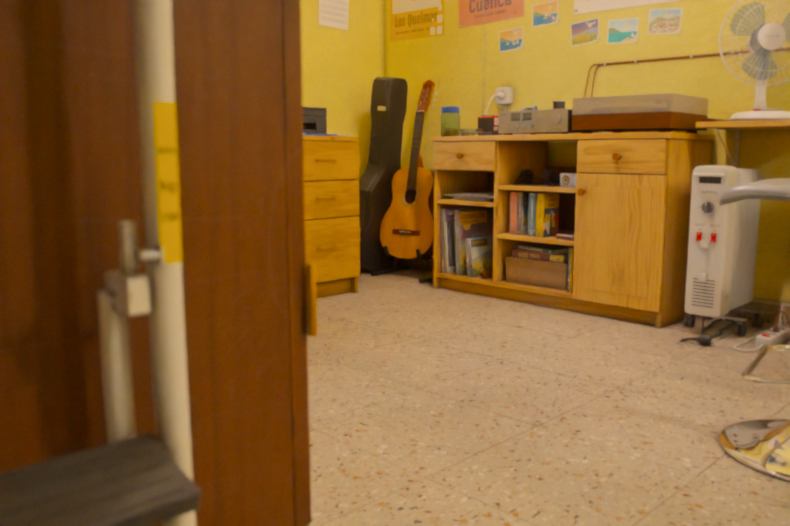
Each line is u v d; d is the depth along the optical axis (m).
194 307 0.547
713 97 2.862
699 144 2.782
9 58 0.436
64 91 0.462
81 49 0.467
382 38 4.162
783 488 1.392
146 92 0.435
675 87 2.970
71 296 0.480
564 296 2.997
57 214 0.468
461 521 1.284
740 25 2.754
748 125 2.497
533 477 1.459
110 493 0.415
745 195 1.412
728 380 2.075
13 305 0.454
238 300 0.575
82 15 0.464
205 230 0.547
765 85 2.545
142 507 0.412
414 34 3.995
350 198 3.302
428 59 3.941
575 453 1.576
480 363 2.264
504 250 3.276
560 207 3.417
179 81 0.518
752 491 1.382
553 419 1.781
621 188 2.739
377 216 3.889
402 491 1.401
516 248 3.250
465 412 1.834
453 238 3.517
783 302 2.746
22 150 0.448
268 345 0.600
